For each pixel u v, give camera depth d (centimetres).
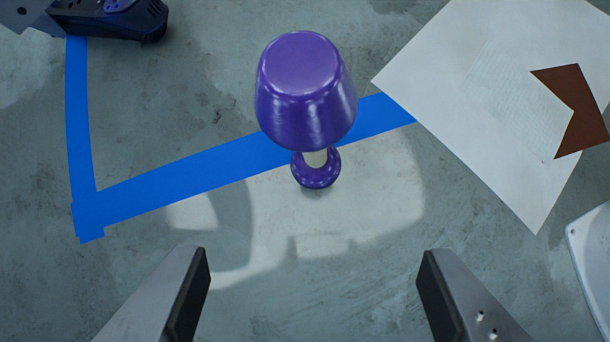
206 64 29.4
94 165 28.1
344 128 13.4
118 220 26.9
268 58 10.9
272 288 25.4
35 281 26.0
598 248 22.2
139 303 7.1
